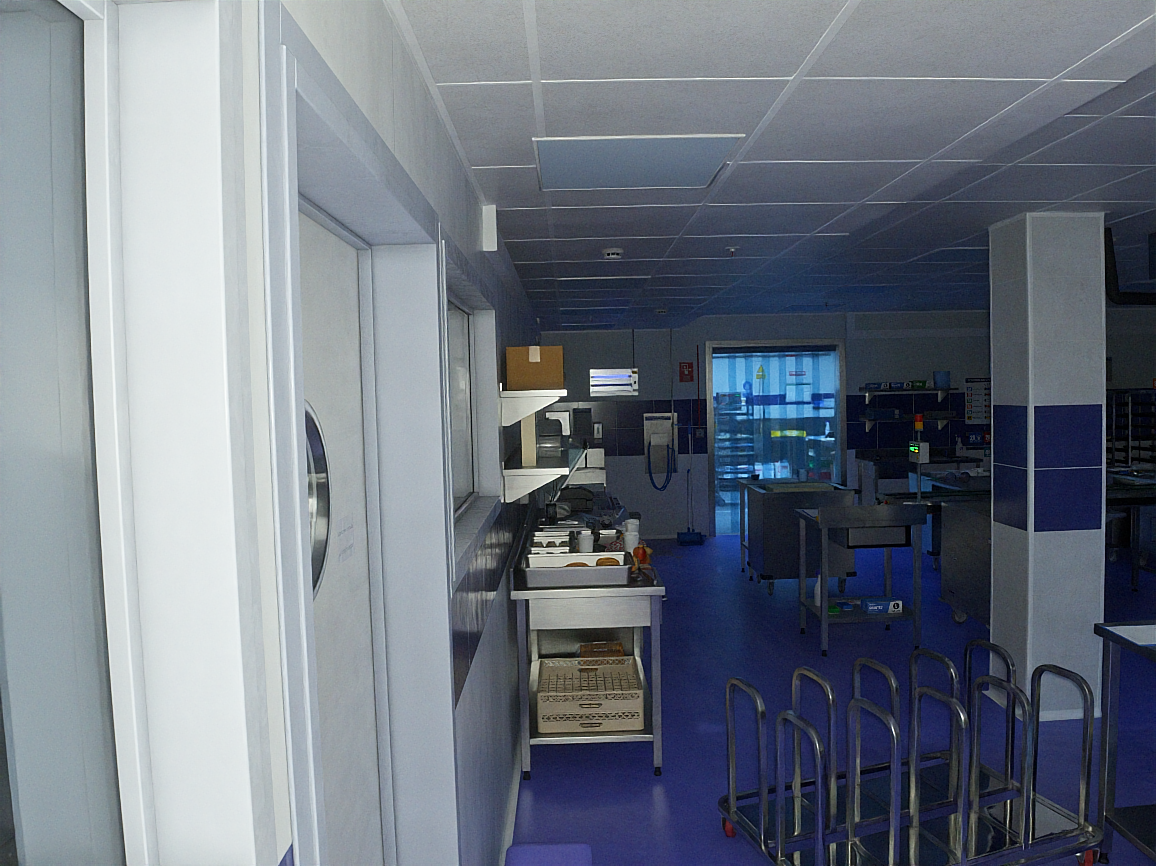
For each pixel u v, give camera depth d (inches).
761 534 274.03
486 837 103.62
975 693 118.32
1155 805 114.67
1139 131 108.31
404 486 74.48
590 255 170.17
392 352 73.96
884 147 95.84
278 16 33.39
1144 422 390.66
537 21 61.00
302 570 34.65
